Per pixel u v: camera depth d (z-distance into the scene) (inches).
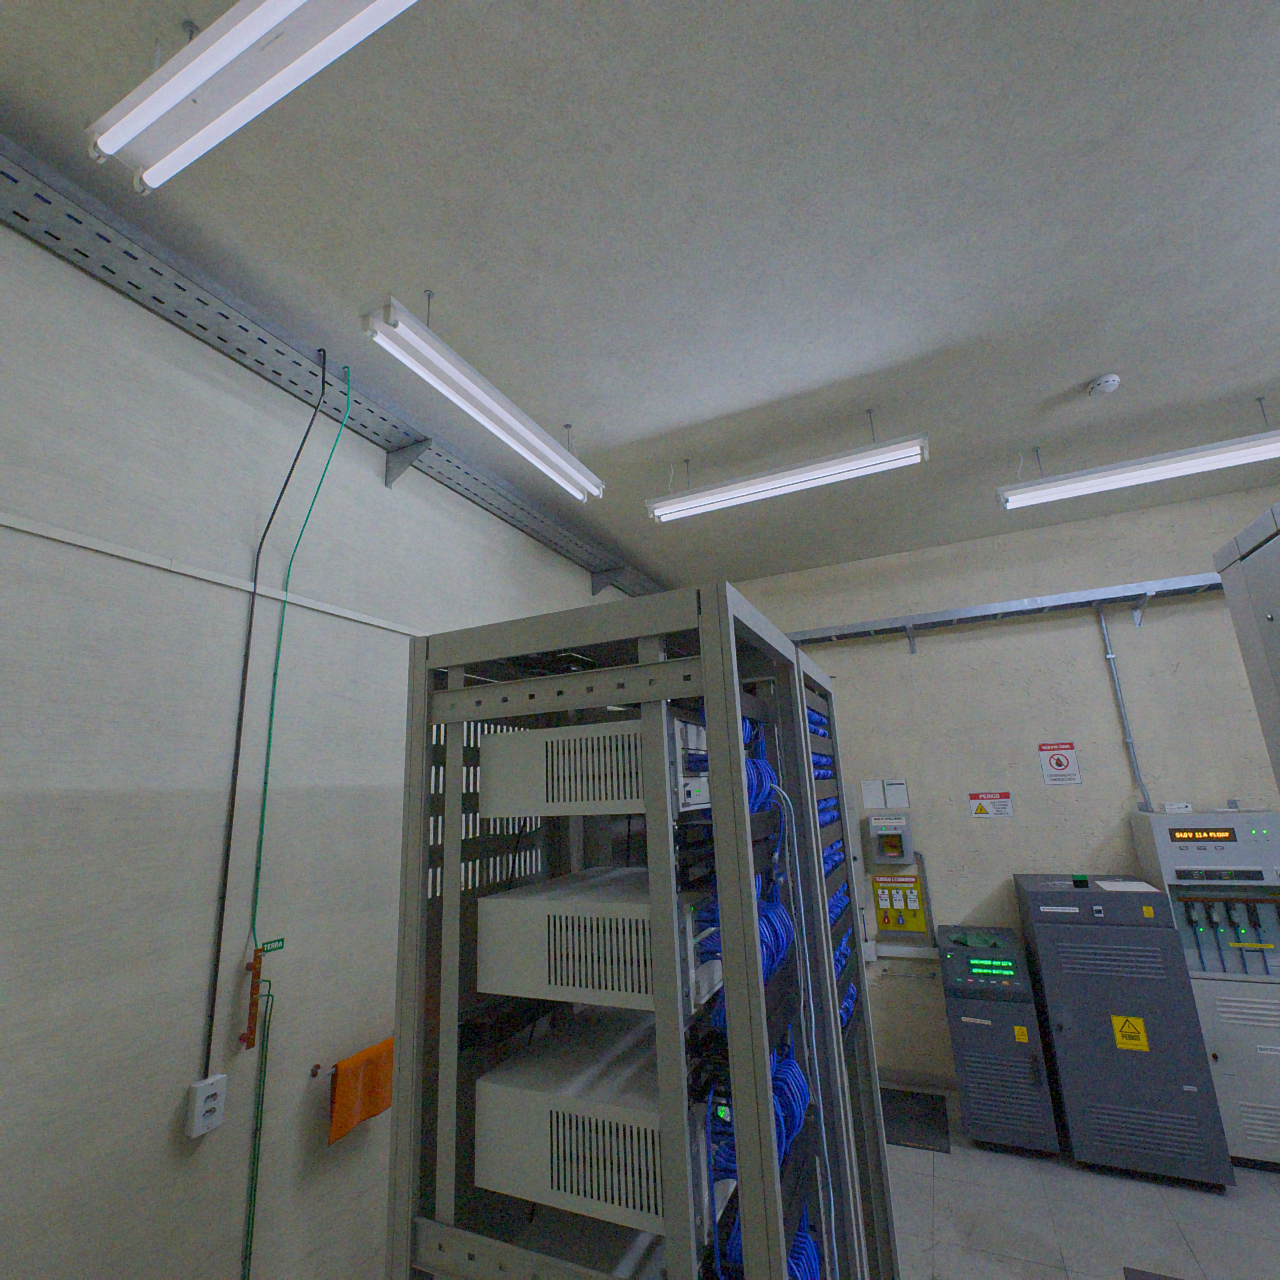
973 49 54.01
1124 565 151.41
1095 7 51.43
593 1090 40.48
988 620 157.82
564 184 64.32
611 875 54.34
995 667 158.91
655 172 63.51
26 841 55.87
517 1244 43.61
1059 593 156.04
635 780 41.92
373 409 91.01
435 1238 40.09
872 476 129.43
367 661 93.22
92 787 60.77
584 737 44.17
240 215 66.06
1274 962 117.90
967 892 152.37
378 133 58.59
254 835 74.41
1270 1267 90.62
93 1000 58.62
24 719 56.88
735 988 34.80
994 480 133.69
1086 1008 116.72
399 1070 43.04
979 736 157.53
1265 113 60.48
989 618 158.02
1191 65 56.03
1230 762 136.47
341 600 90.46
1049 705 152.50
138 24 49.66
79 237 61.80
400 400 97.82
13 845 55.05
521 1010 46.48
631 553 165.48
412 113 57.01
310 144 59.28
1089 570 154.27
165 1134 62.31
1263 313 87.50
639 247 72.20
